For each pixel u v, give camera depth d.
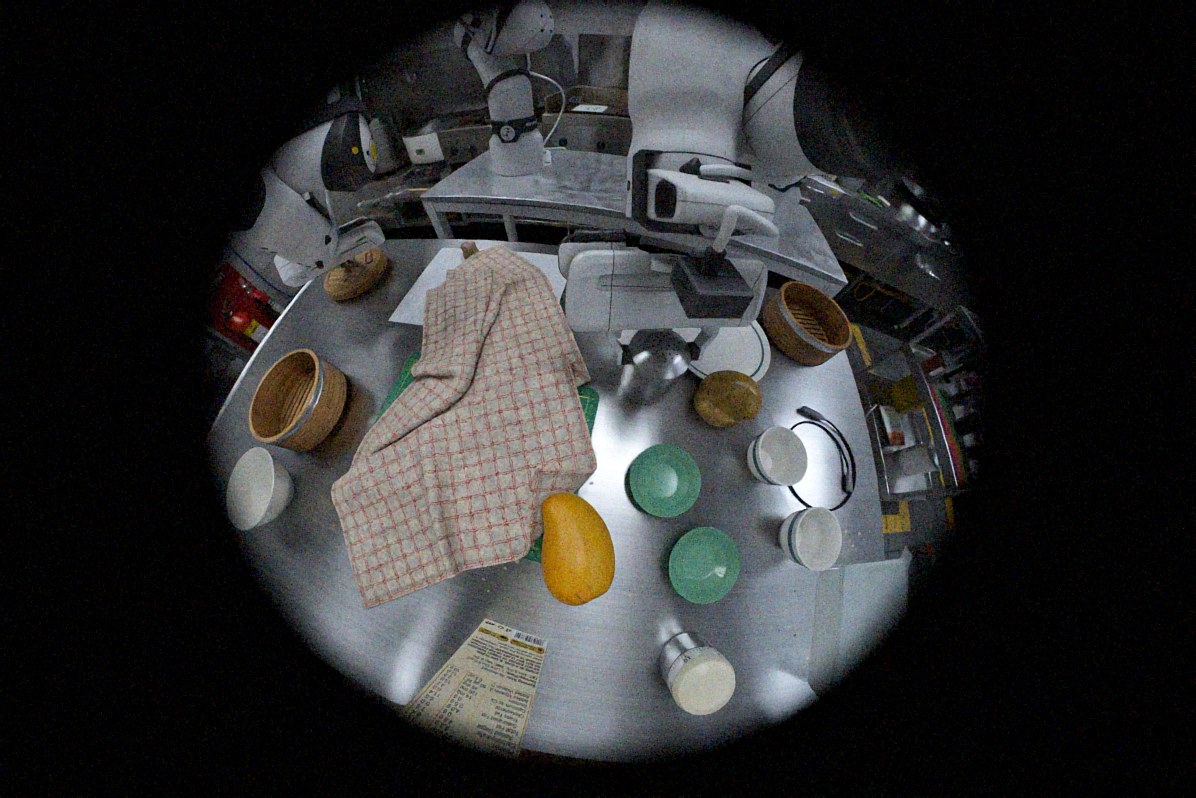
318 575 0.201
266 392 0.256
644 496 0.268
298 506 0.235
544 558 0.205
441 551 0.215
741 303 0.146
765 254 0.468
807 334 0.320
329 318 0.383
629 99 0.136
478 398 0.307
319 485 0.252
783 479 0.260
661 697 0.174
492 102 0.416
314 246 0.244
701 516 0.267
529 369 0.341
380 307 0.394
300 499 0.240
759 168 0.165
